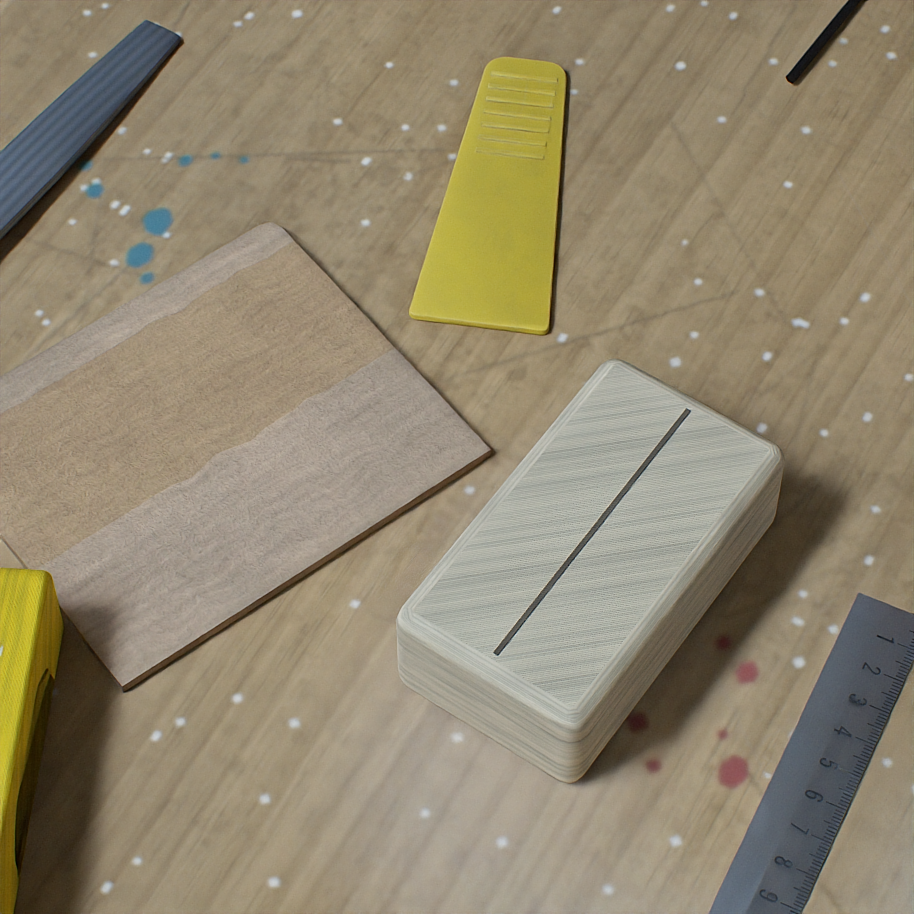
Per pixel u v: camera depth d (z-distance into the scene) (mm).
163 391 724
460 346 737
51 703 675
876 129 781
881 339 738
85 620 684
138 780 663
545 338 739
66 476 709
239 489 706
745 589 693
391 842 653
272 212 764
